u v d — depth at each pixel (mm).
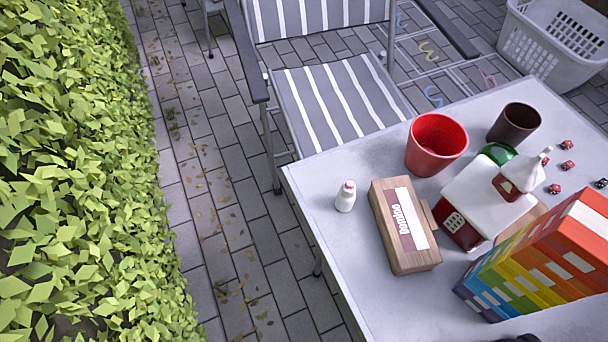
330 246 609
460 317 550
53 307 486
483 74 1860
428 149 715
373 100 1144
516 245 431
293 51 1942
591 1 1861
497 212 517
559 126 765
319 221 634
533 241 381
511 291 455
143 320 654
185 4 2134
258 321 1189
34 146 481
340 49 1953
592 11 1731
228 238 1345
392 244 564
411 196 610
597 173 700
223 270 1279
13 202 362
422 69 1880
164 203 1309
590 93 1800
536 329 542
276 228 1372
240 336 1160
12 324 380
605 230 340
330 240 615
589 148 734
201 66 1859
